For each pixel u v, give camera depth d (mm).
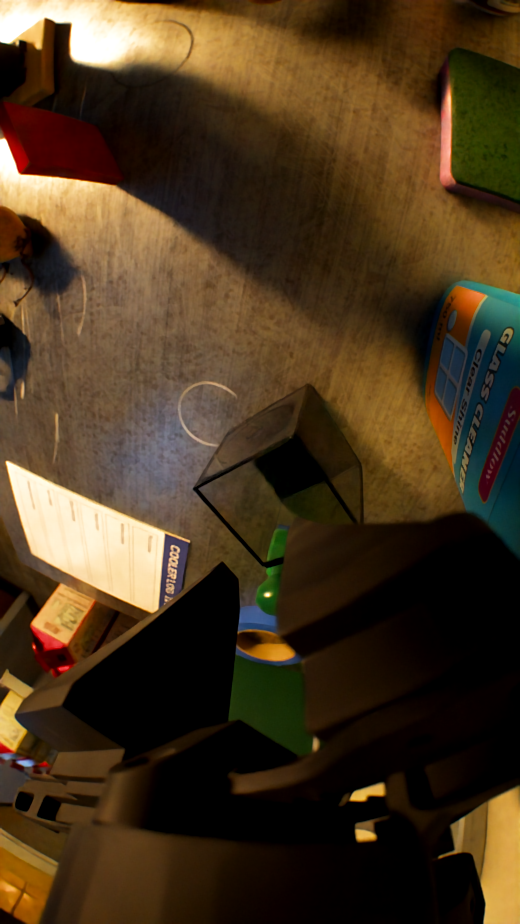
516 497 85
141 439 308
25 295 239
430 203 153
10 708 417
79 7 90
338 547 52
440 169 136
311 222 182
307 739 428
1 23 86
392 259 181
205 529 349
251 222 191
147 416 293
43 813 53
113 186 192
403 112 124
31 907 140
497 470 98
